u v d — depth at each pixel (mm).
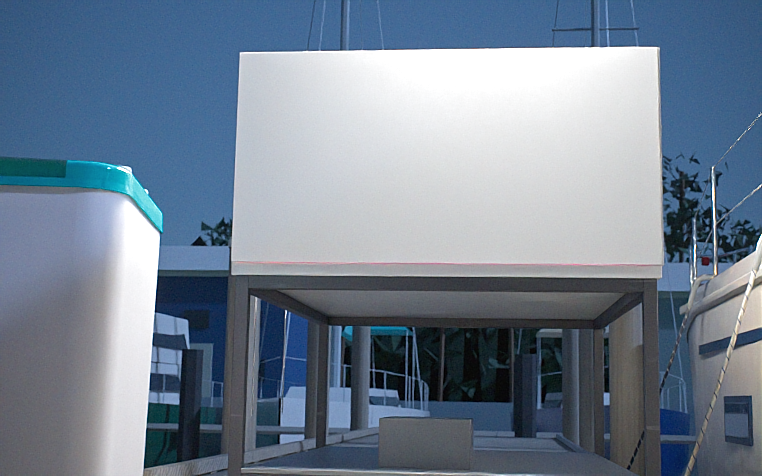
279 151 2890
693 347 5901
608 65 2837
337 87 2901
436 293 3252
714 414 4902
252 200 2876
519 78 2855
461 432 2937
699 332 5309
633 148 2796
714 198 5271
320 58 2919
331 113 2892
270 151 2892
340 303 3655
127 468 2078
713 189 5278
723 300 4657
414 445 2944
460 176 2830
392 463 2942
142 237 2123
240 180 2888
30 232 1857
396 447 2948
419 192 2834
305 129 2892
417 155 2850
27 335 1833
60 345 1835
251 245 2857
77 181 1870
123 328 1954
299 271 2839
